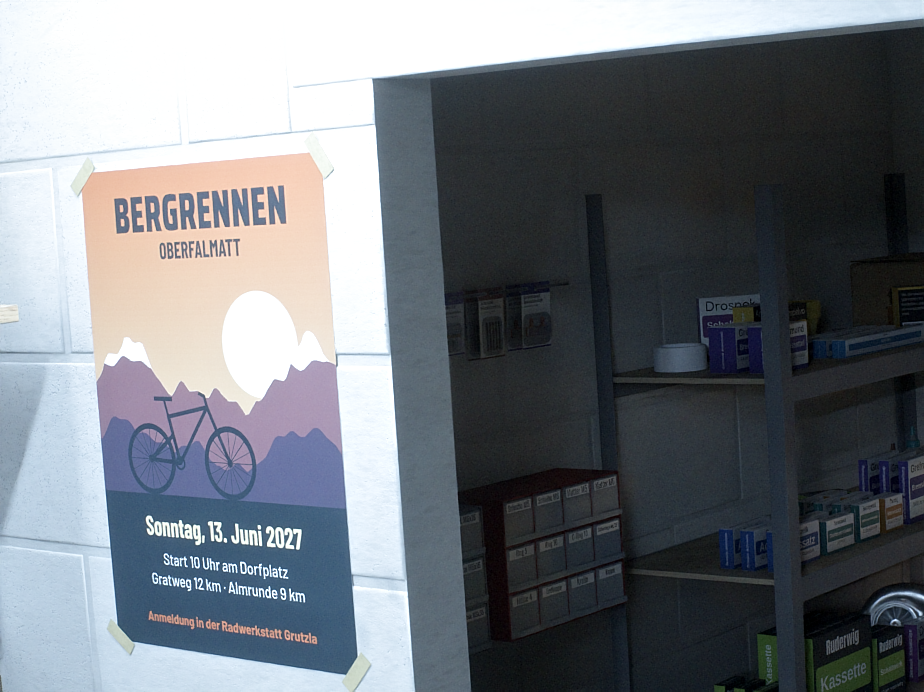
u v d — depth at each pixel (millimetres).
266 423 2295
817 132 4347
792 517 3482
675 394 3918
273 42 2229
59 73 2476
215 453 2356
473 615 3222
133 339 2431
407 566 2184
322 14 2176
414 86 2195
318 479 2250
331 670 2268
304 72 2202
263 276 2274
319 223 2209
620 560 3535
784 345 3461
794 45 4273
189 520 2398
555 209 3620
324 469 2242
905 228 4587
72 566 2558
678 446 3922
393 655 2204
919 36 4537
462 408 3419
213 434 2355
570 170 3655
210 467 2364
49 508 2576
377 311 2167
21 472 2608
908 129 4583
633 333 3806
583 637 3684
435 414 2221
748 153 4125
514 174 3530
